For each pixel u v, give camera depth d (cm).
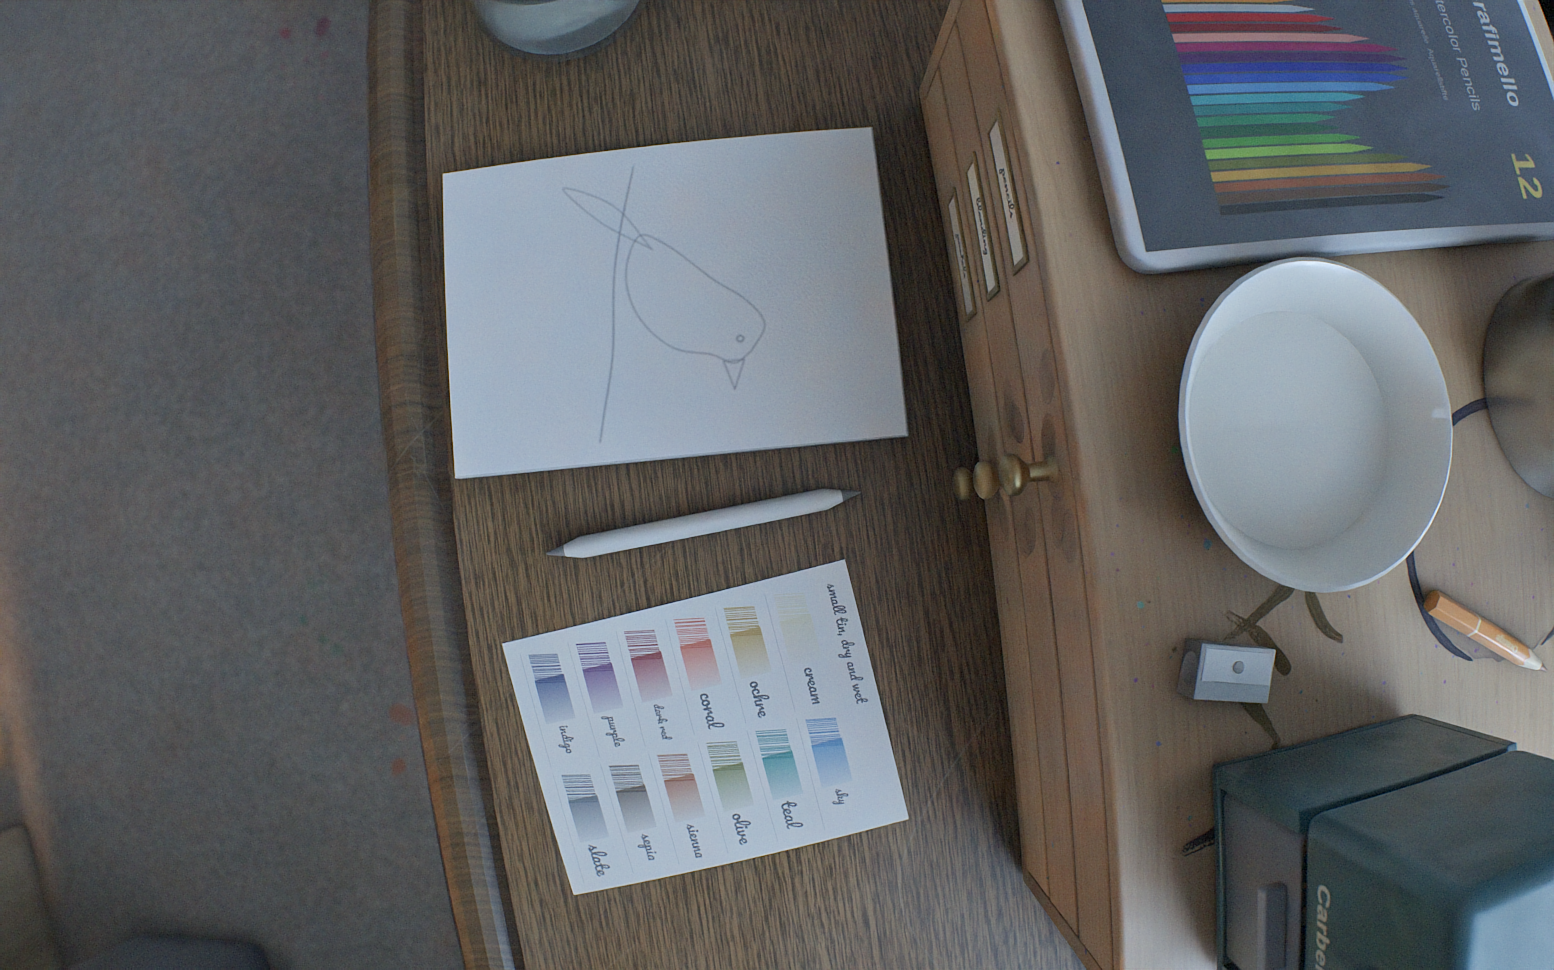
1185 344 24.3
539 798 35.7
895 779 35.6
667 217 36.0
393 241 37.6
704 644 35.9
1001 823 35.6
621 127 36.9
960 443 36.3
